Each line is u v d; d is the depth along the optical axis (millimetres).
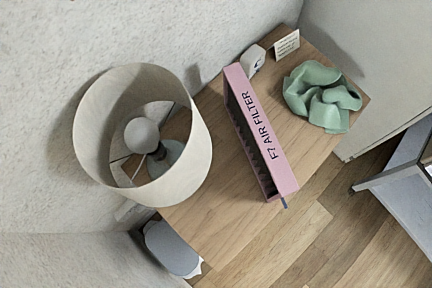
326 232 1422
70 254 663
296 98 740
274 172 529
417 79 684
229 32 669
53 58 314
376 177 1182
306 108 752
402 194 1237
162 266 1294
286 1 766
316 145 749
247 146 737
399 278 1318
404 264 1341
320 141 752
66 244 686
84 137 410
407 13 549
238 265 1384
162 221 1160
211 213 703
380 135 1059
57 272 533
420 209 1210
